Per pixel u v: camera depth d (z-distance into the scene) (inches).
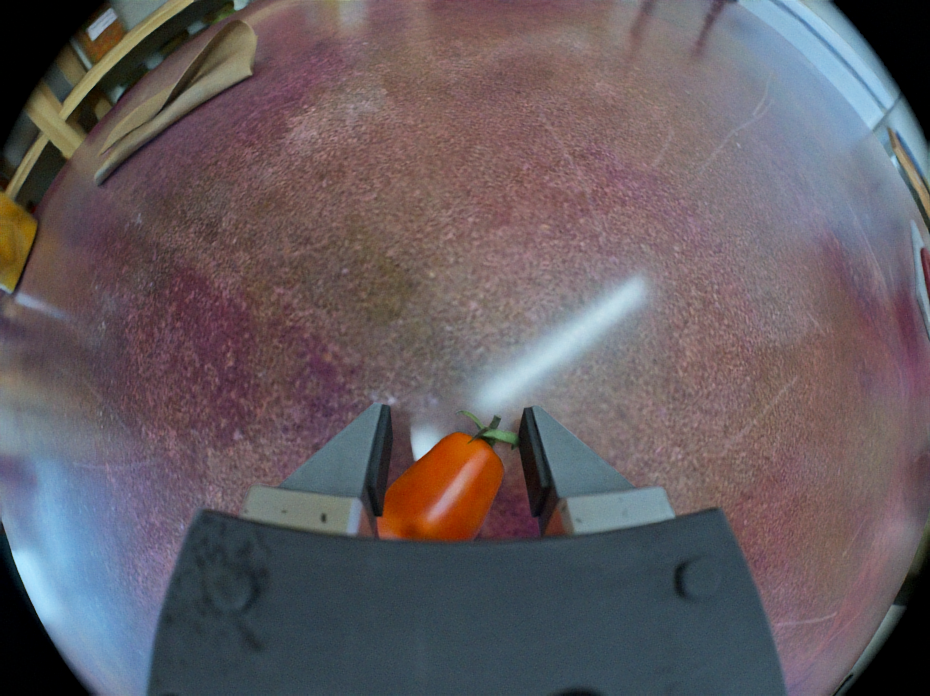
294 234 4.73
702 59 6.32
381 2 6.74
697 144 5.25
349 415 4.16
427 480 3.23
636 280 4.54
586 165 4.99
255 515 2.13
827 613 2.96
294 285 4.54
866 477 3.67
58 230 5.35
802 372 4.23
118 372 4.27
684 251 4.66
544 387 4.23
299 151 5.13
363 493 2.64
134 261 4.77
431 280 4.53
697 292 4.52
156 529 3.70
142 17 7.38
